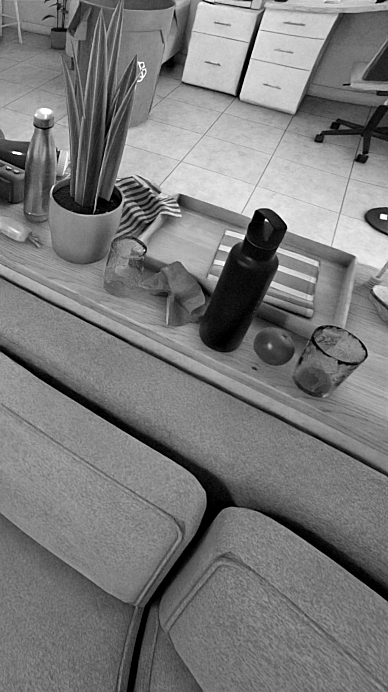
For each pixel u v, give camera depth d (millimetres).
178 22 3828
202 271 958
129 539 645
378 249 2263
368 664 506
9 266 1004
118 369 783
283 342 755
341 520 607
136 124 3292
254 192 2652
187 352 825
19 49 4619
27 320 865
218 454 671
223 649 629
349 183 2738
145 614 921
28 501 787
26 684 755
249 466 653
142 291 892
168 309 864
